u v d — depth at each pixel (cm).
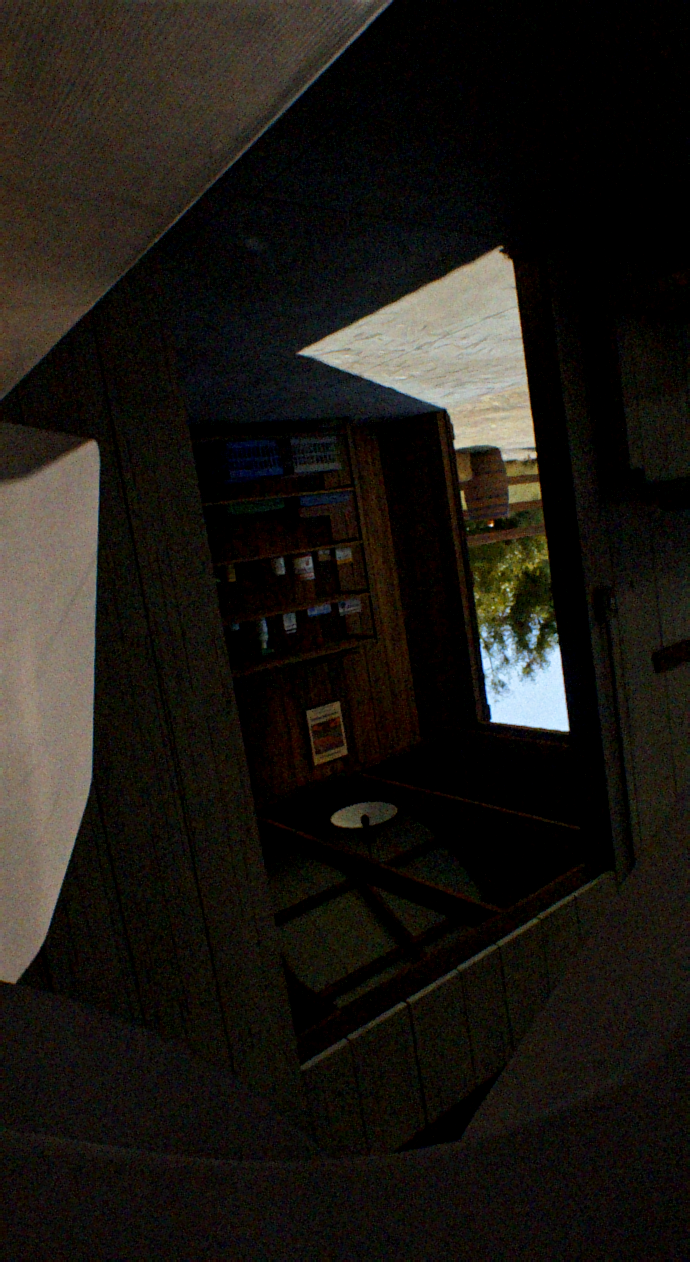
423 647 648.4
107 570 167.4
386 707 624.7
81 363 163.4
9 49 14.2
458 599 608.4
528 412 680.4
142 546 171.9
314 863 644.8
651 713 295.0
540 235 244.3
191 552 179.1
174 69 15.5
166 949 176.6
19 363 34.1
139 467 171.3
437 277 270.8
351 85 147.7
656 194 224.6
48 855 10.1
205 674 181.7
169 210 21.7
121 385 168.5
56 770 9.8
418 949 577.4
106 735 167.7
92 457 9.0
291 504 536.5
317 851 479.4
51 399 159.7
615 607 273.1
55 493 7.7
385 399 503.1
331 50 15.7
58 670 9.1
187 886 179.6
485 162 188.3
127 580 170.1
